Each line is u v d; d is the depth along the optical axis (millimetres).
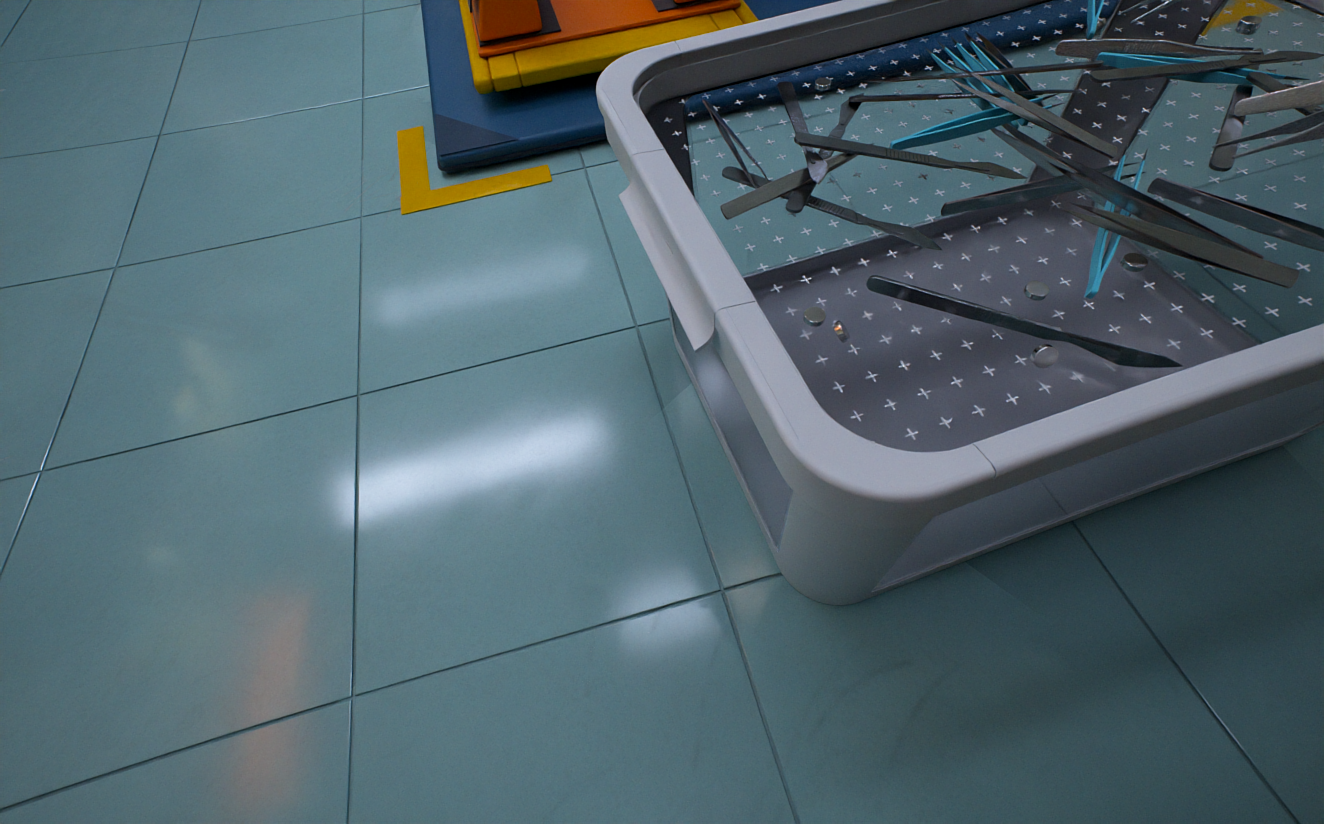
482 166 843
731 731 443
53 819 445
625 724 450
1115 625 467
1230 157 394
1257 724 429
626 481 561
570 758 441
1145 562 491
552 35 865
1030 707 440
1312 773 414
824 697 452
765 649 473
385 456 592
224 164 884
